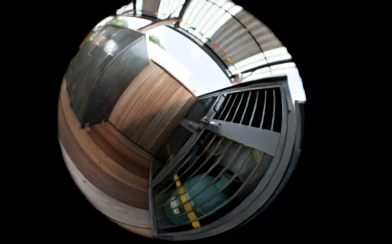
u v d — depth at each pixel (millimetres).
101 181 122
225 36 767
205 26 751
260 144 115
